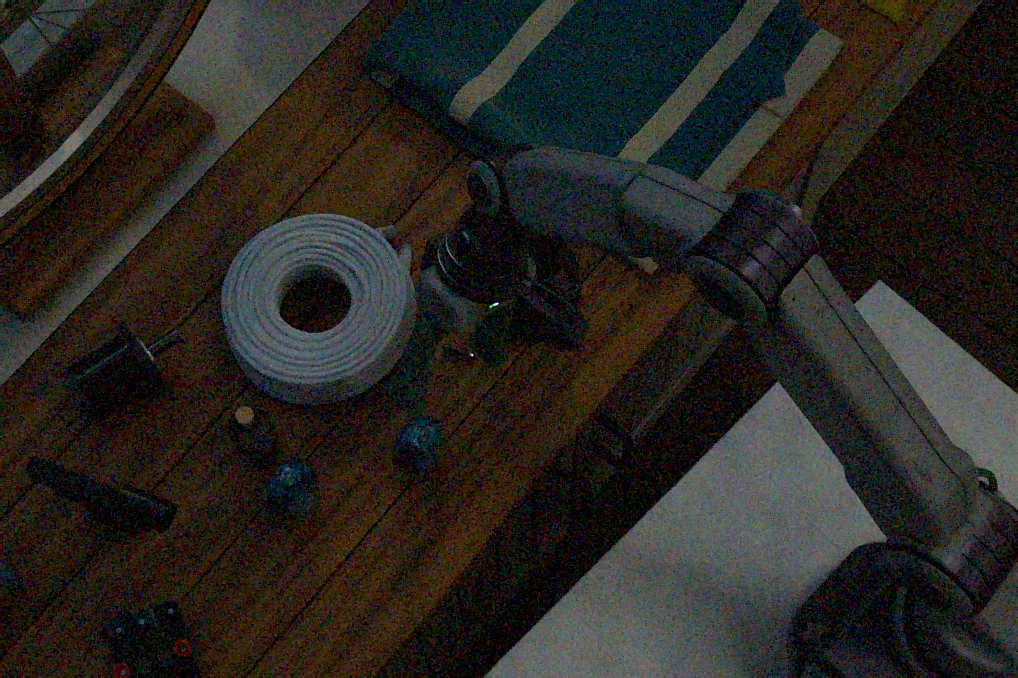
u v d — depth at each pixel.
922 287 2.212
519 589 1.977
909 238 2.236
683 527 1.601
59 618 1.510
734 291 1.052
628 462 1.752
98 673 1.493
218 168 1.663
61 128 1.657
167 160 1.645
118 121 1.618
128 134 1.655
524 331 1.564
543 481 1.676
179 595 1.517
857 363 1.092
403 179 1.658
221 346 1.599
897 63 2.008
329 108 1.685
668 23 1.692
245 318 1.547
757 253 1.046
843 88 1.690
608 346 1.597
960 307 2.202
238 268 1.567
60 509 1.545
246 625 1.507
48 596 1.517
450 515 1.541
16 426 1.572
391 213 1.645
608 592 1.580
